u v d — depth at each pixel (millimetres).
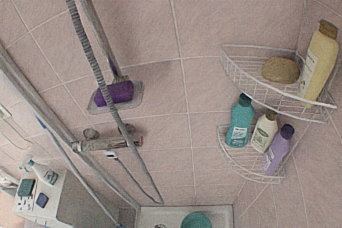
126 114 588
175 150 773
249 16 268
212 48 361
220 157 801
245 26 293
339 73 189
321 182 306
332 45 146
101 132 679
